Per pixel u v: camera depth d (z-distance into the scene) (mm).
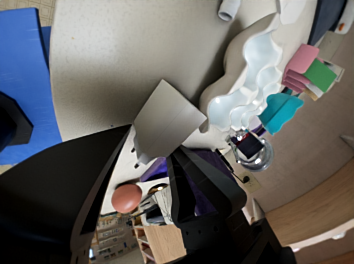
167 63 61
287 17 55
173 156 80
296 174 259
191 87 85
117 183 166
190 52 61
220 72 86
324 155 185
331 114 172
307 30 81
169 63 61
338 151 144
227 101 102
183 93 87
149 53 51
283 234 150
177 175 69
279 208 265
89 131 68
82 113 56
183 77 74
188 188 66
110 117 70
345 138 120
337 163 141
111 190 181
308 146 239
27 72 82
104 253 1782
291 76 147
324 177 170
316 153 210
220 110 109
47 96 131
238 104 93
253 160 204
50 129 174
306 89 147
